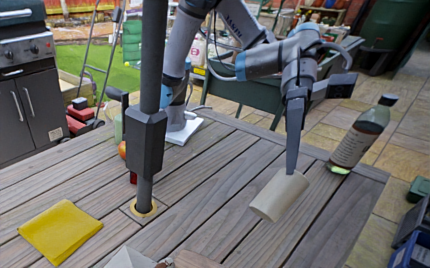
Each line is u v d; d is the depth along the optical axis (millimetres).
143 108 445
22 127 1790
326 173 745
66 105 2643
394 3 3011
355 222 609
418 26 3326
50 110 1870
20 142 1840
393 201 1758
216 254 545
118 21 1994
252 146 849
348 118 2640
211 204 653
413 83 3344
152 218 620
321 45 494
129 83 3384
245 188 697
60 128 2011
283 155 811
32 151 1949
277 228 597
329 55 1350
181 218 619
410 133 2419
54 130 1983
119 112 2746
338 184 710
